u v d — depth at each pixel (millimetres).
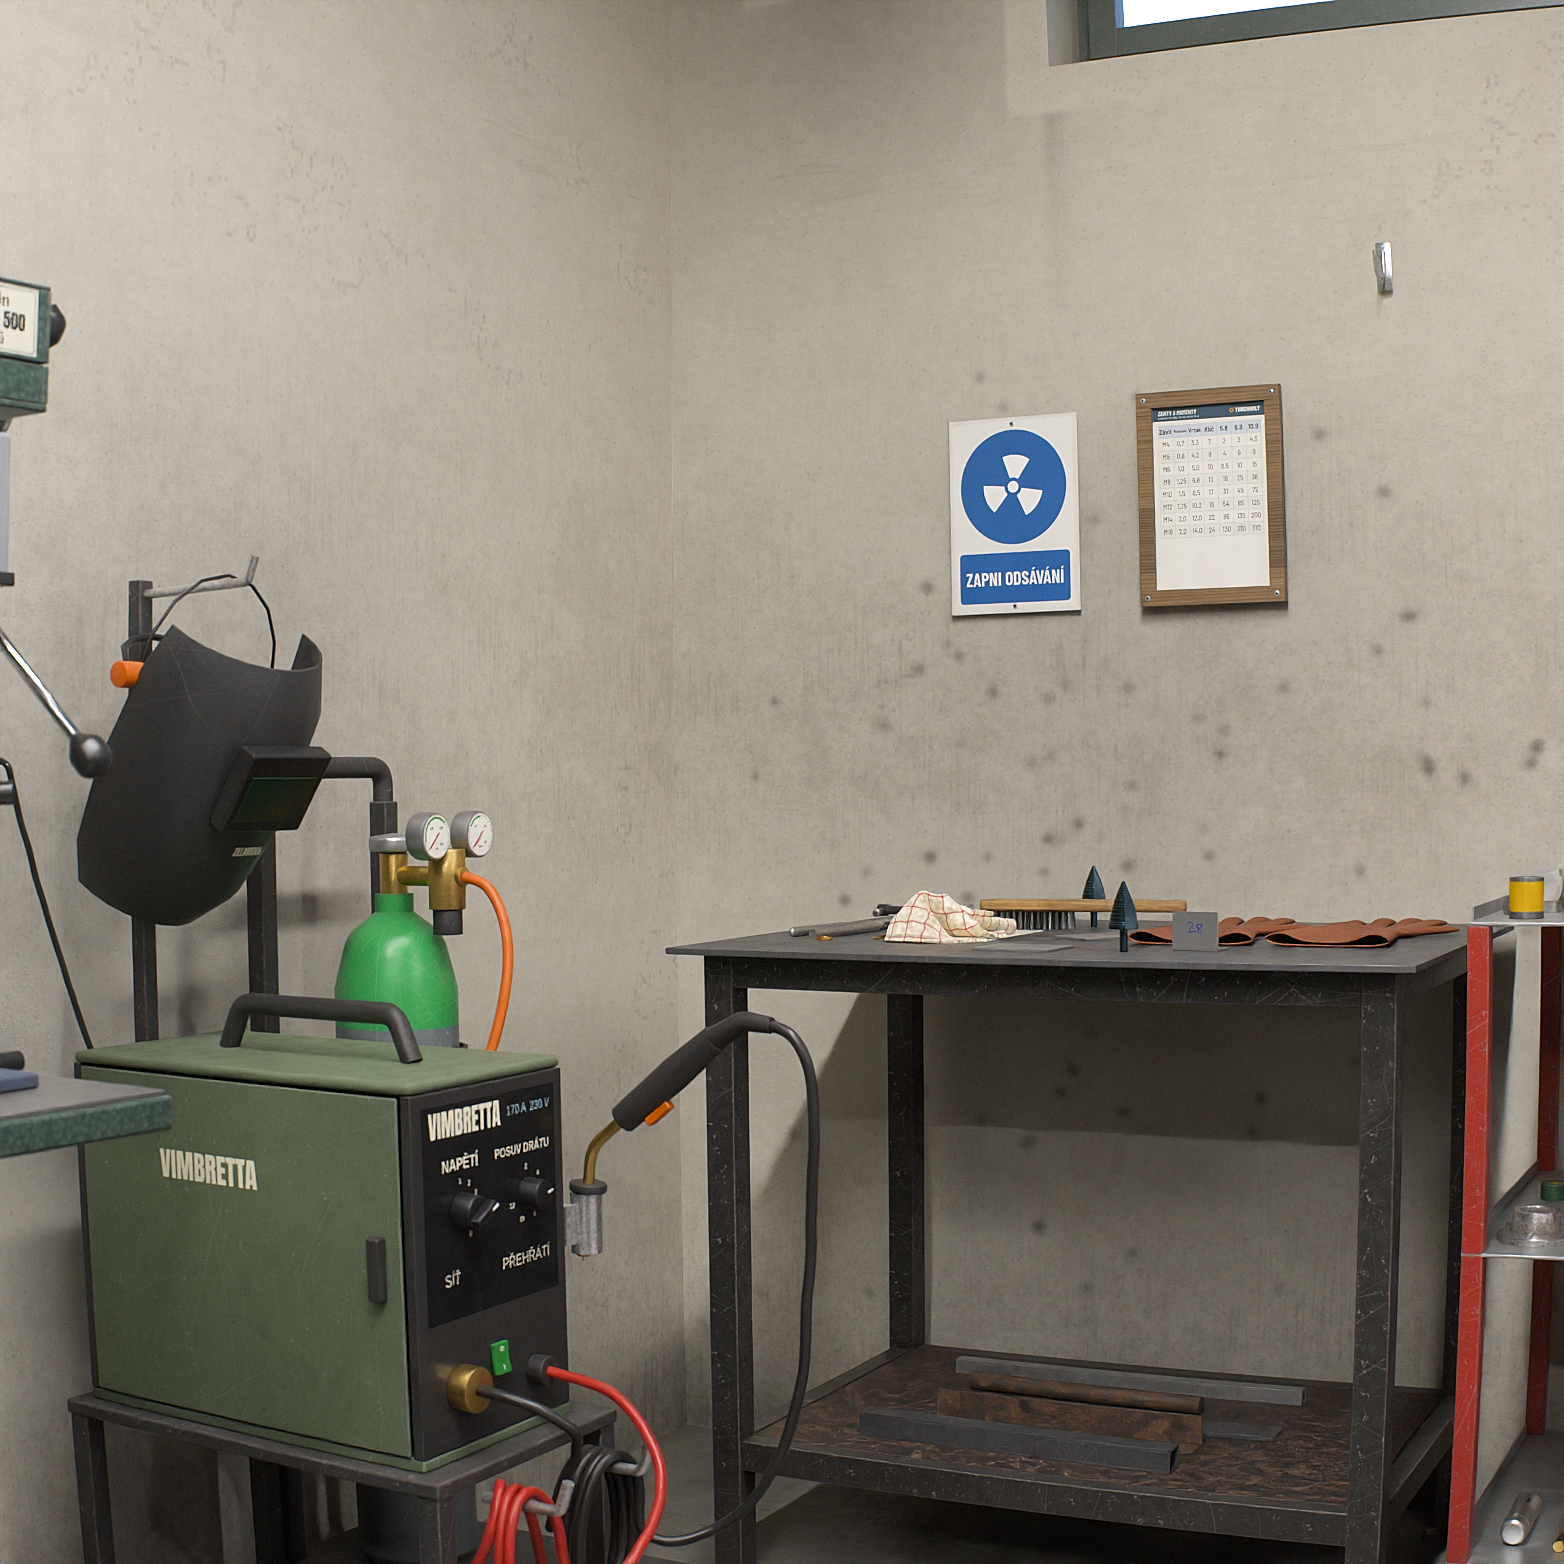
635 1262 3326
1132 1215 3096
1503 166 2835
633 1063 3334
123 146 2389
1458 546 2876
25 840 2107
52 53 2283
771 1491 3100
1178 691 3066
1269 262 2997
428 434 2906
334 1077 1979
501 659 3050
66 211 2313
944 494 3235
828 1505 3033
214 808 2125
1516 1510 2375
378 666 2811
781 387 3363
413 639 2876
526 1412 2077
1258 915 3011
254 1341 2024
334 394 2733
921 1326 3172
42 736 2294
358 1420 1965
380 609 2816
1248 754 3018
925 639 3250
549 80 3153
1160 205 3072
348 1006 2108
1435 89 2877
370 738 2796
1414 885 2906
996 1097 3196
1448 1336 2777
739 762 3398
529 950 3100
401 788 2851
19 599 2264
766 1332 3377
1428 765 2895
